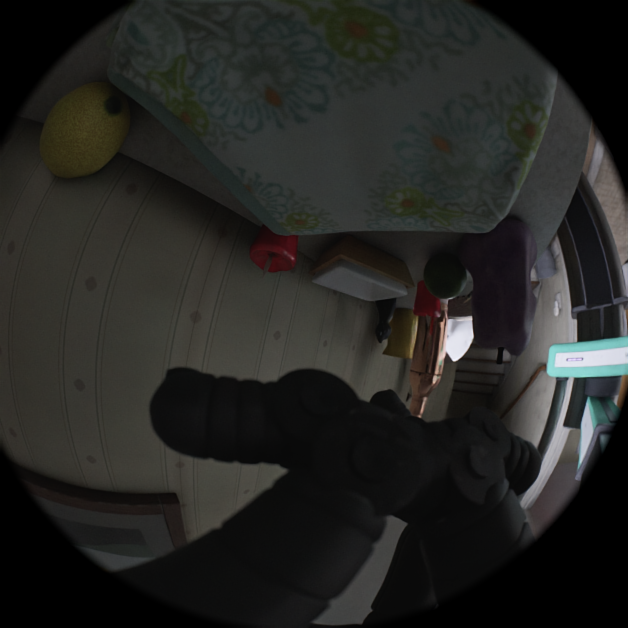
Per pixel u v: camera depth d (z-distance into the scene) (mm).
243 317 247
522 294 80
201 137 66
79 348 96
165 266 173
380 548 346
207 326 210
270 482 268
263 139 70
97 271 115
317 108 52
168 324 176
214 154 78
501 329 93
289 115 57
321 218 122
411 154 60
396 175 74
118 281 134
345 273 279
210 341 213
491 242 104
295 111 55
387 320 348
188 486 155
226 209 223
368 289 295
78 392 85
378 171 75
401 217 101
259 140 70
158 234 164
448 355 357
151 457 132
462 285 163
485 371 1758
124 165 118
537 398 574
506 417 1043
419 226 106
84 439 72
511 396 1111
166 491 127
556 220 53
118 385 125
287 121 60
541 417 417
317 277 251
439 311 255
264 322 272
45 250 63
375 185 85
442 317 355
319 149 72
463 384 2239
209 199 204
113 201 119
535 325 896
